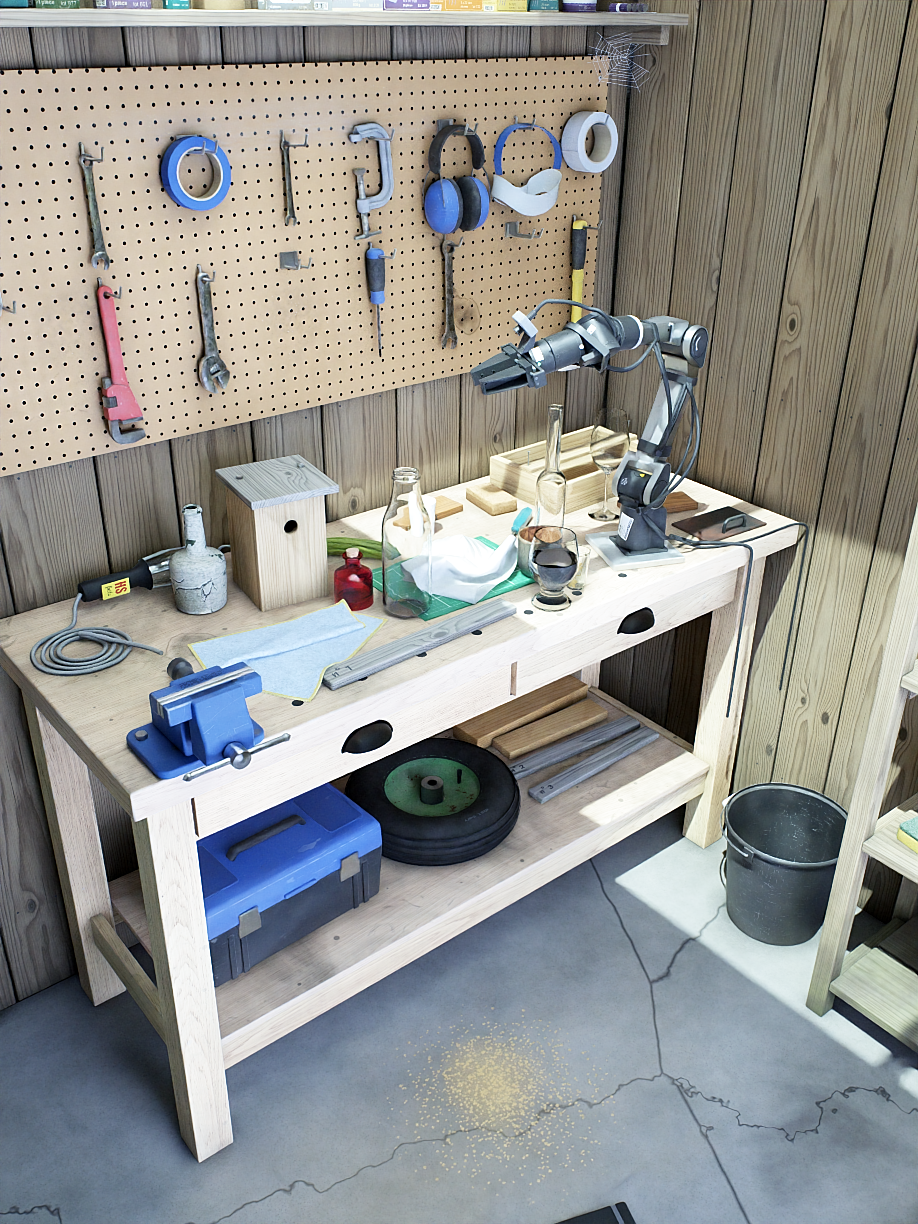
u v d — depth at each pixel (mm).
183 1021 1838
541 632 1970
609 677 3042
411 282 2224
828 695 2481
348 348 2189
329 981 2061
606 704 2873
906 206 2022
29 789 2141
